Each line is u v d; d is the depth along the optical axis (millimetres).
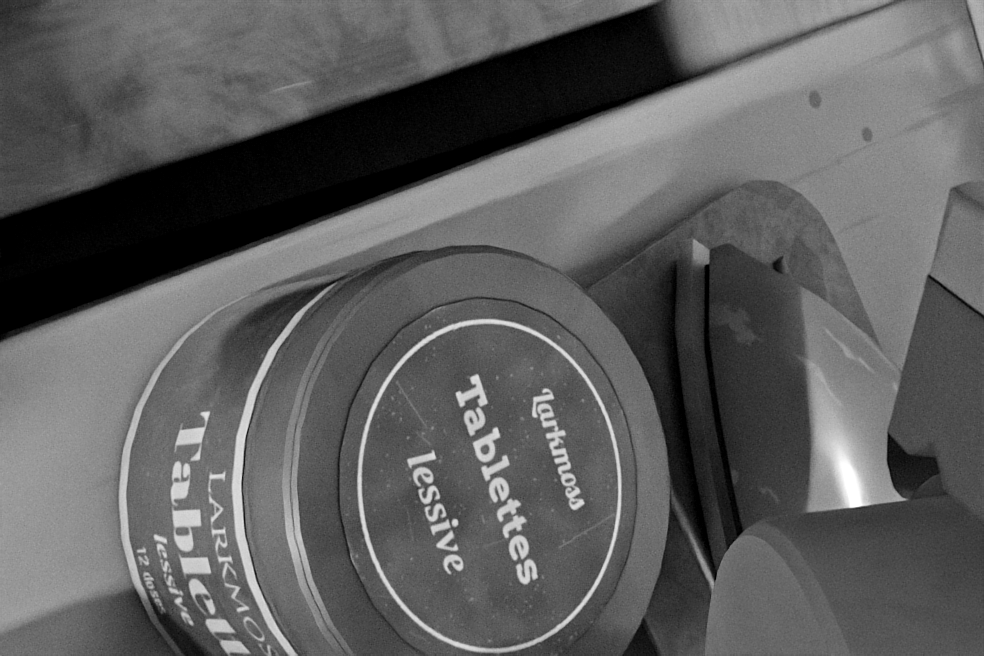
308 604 356
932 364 101
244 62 469
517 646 383
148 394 414
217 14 466
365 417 366
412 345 375
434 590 372
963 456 97
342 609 358
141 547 404
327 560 357
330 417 361
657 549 409
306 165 939
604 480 402
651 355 502
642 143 522
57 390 408
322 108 483
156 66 454
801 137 562
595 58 757
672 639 495
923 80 600
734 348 489
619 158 516
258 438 365
